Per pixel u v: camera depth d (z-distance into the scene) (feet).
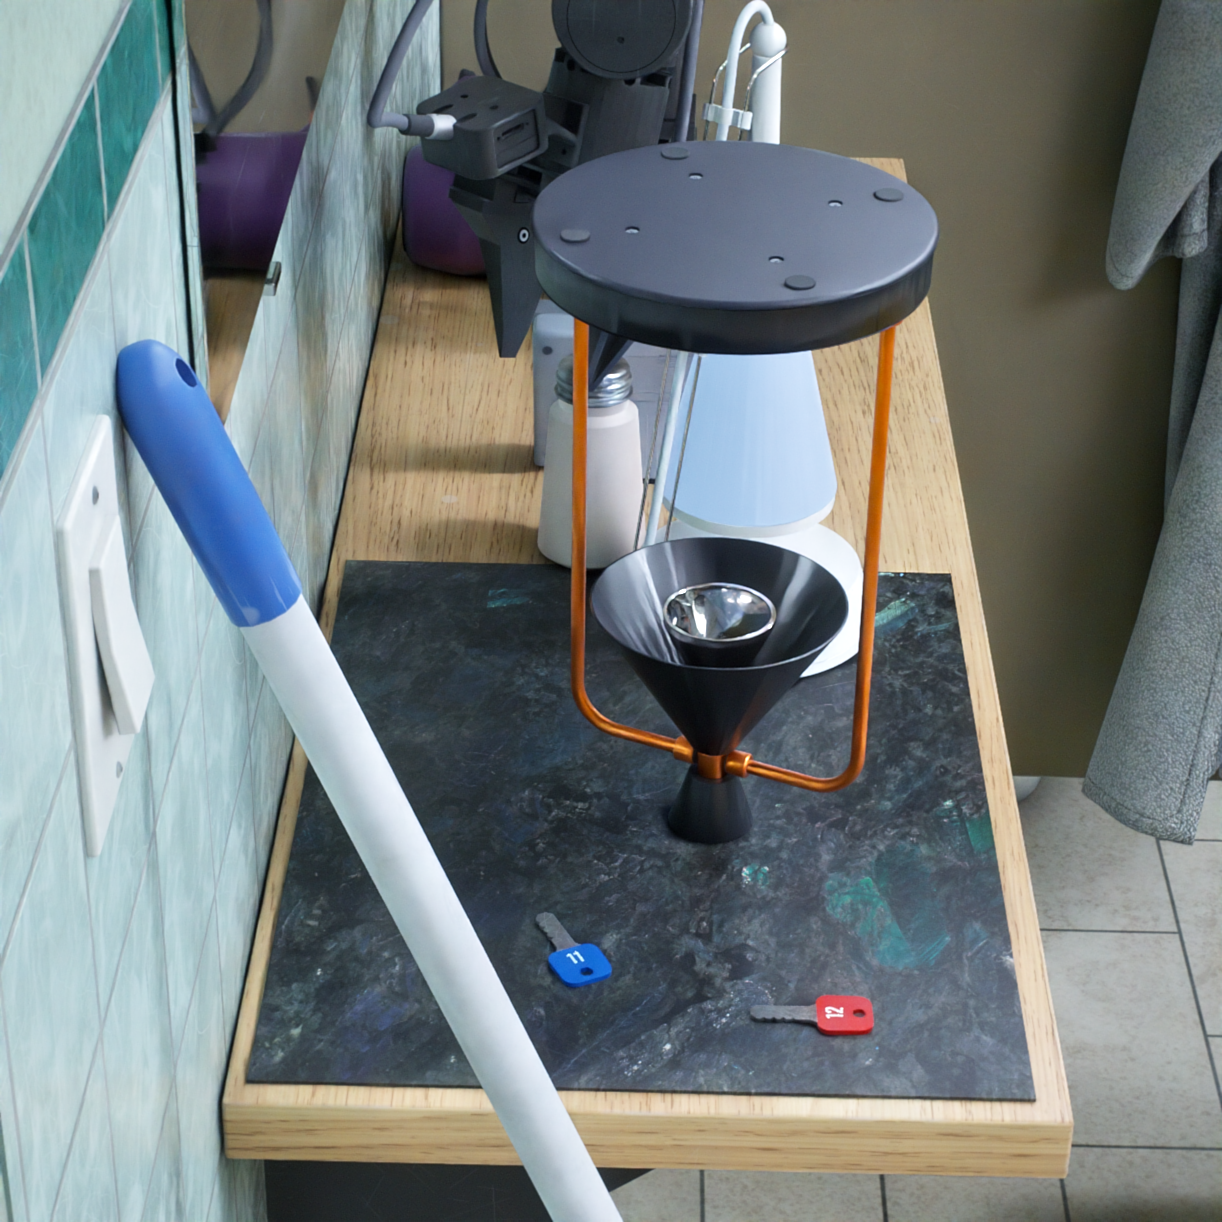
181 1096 3.494
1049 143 6.958
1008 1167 3.829
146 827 3.196
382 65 5.856
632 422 4.874
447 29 6.840
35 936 2.610
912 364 5.692
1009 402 7.316
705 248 3.759
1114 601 7.609
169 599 3.319
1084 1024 8.551
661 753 4.501
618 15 4.212
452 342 5.747
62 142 2.648
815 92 6.903
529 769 4.458
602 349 4.549
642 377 5.152
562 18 4.216
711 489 4.581
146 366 2.932
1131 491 7.440
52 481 2.640
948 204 7.044
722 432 4.548
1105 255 7.105
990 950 4.088
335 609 4.868
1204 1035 8.516
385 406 5.506
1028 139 6.954
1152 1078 8.348
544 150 4.359
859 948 4.088
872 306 3.692
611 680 4.679
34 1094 2.622
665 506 4.675
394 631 4.798
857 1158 3.826
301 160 4.506
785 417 4.541
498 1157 3.837
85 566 2.738
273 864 4.249
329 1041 3.898
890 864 4.260
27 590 2.542
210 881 3.695
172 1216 3.445
